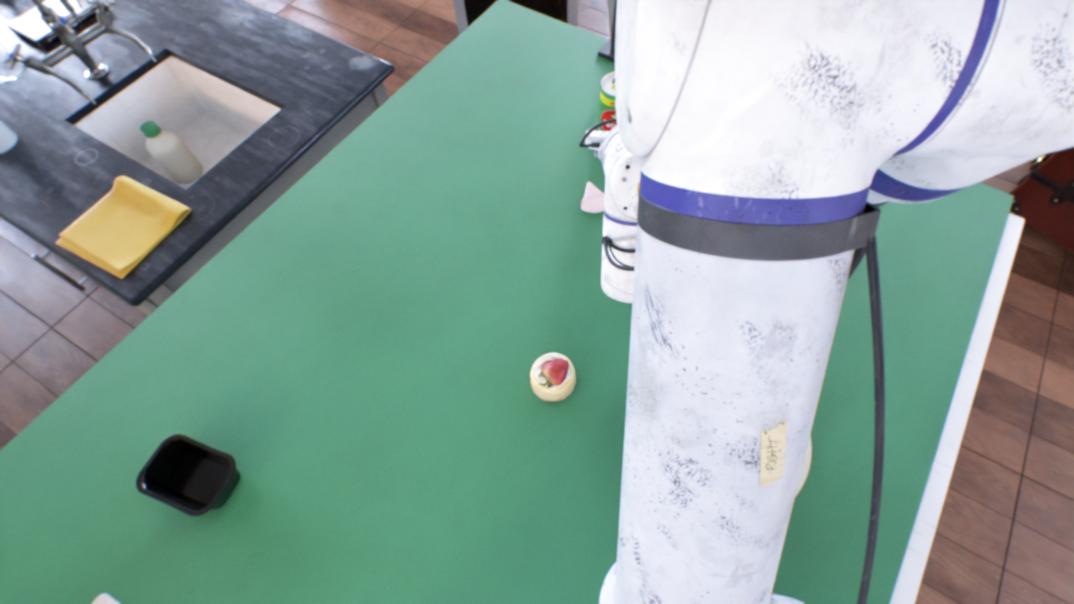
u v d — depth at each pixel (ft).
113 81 4.492
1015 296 6.463
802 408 1.125
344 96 4.374
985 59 0.811
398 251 3.599
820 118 0.849
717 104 0.860
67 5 3.748
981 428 5.721
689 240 0.990
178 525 2.806
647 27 0.803
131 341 3.309
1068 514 5.310
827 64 0.814
